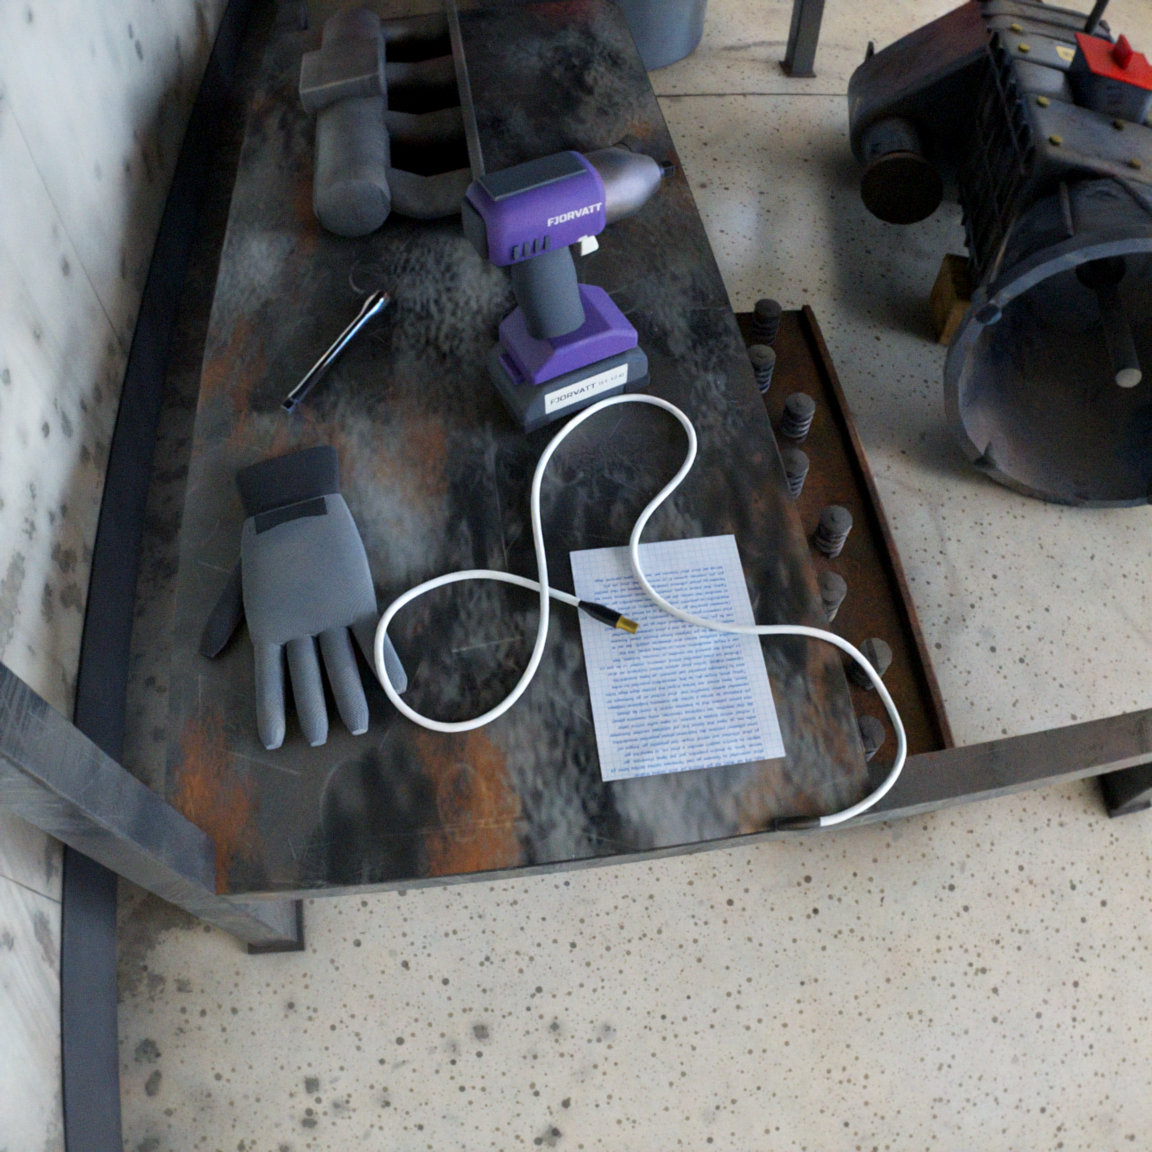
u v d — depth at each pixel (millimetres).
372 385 789
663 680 657
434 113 915
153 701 866
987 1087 696
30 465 713
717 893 786
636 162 614
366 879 588
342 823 606
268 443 759
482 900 782
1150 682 881
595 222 618
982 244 1005
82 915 696
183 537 714
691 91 1374
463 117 888
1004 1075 700
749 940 766
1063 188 809
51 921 648
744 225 1204
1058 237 737
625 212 627
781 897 784
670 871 796
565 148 959
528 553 707
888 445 1023
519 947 763
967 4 1065
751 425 770
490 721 643
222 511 726
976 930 764
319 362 786
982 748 639
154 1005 726
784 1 1559
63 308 787
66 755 401
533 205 587
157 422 1031
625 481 740
